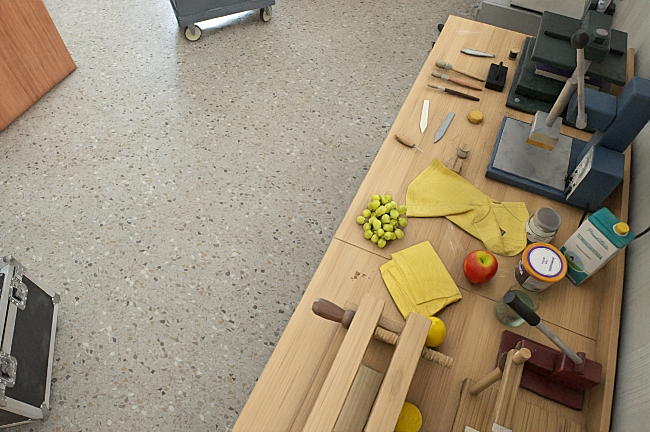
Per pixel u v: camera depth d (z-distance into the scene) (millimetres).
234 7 2932
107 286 1990
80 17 3280
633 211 1081
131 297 1960
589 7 1218
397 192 1193
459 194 1185
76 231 2162
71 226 2179
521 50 1563
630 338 873
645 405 736
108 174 2373
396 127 1335
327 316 846
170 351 1820
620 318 946
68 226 2179
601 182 1040
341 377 757
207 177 2356
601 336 938
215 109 2661
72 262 2062
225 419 1669
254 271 2034
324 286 1035
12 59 2467
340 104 2681
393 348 938
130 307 1932
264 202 2260
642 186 1080
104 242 2125
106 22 3231
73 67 2883
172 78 2836
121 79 2838
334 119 2606
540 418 833
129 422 1659
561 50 1299
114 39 3100
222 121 2601
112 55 2990
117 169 2393
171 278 2014
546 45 1312
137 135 2541
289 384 908
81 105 2697
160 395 1718
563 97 1053
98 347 1828
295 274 2025
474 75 1456
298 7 3312
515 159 1213
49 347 1689
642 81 962
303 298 1018
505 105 1385
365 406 860
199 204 2254
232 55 2970
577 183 1088
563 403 868
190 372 1771
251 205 2249
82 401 1701
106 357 1804
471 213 1136
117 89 2780
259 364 1790
